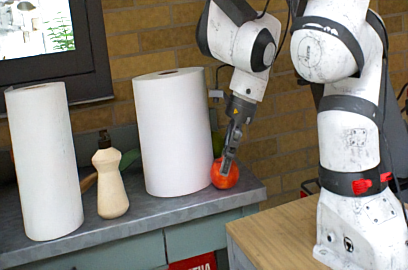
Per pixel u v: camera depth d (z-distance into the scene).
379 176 0.701
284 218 0.910
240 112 0.970
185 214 0.934
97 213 0.966
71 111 1.339
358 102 0.711
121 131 1.365
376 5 1.610
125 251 0.928
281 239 0.827
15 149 0.859
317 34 0.631
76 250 0.898
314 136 1.589
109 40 1.351
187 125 0.986
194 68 1.086
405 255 0.656
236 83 0.972
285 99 1.541
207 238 0.980
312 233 0.833
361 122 0.701
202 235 0.976
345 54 0.635
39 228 0.861
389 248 0.651
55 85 0.863
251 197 0.975
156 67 1.400
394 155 1.067
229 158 0.960
